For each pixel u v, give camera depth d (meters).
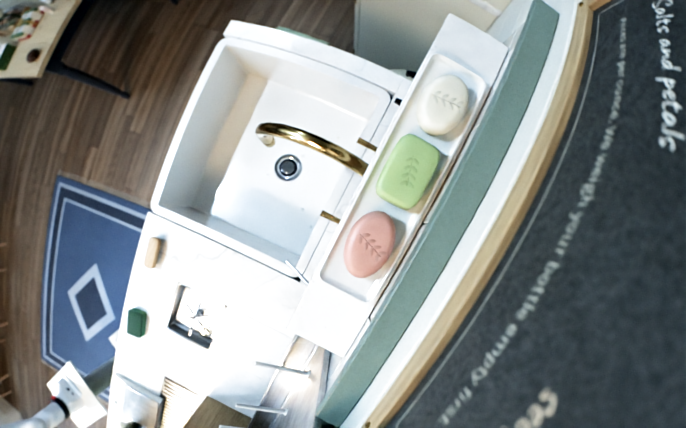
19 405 2.686
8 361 2.447
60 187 1.679
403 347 0.317
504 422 0.116
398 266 0.393
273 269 0.807
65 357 2.235
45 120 1.490
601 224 0.092
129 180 1.617
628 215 0.075
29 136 1.545
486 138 0.240
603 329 0.081
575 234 0.109
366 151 0.658
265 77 0.757
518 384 0.118
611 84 0.077
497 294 0.164
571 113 0.123
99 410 1.399
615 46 0.059
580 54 0.098
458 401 0.158
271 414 0.847
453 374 0.176
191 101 0.661
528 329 0.125
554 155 0.140
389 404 0.230
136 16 1.160
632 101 0.062
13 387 2.589
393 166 0.315
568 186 0.121
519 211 0.160
